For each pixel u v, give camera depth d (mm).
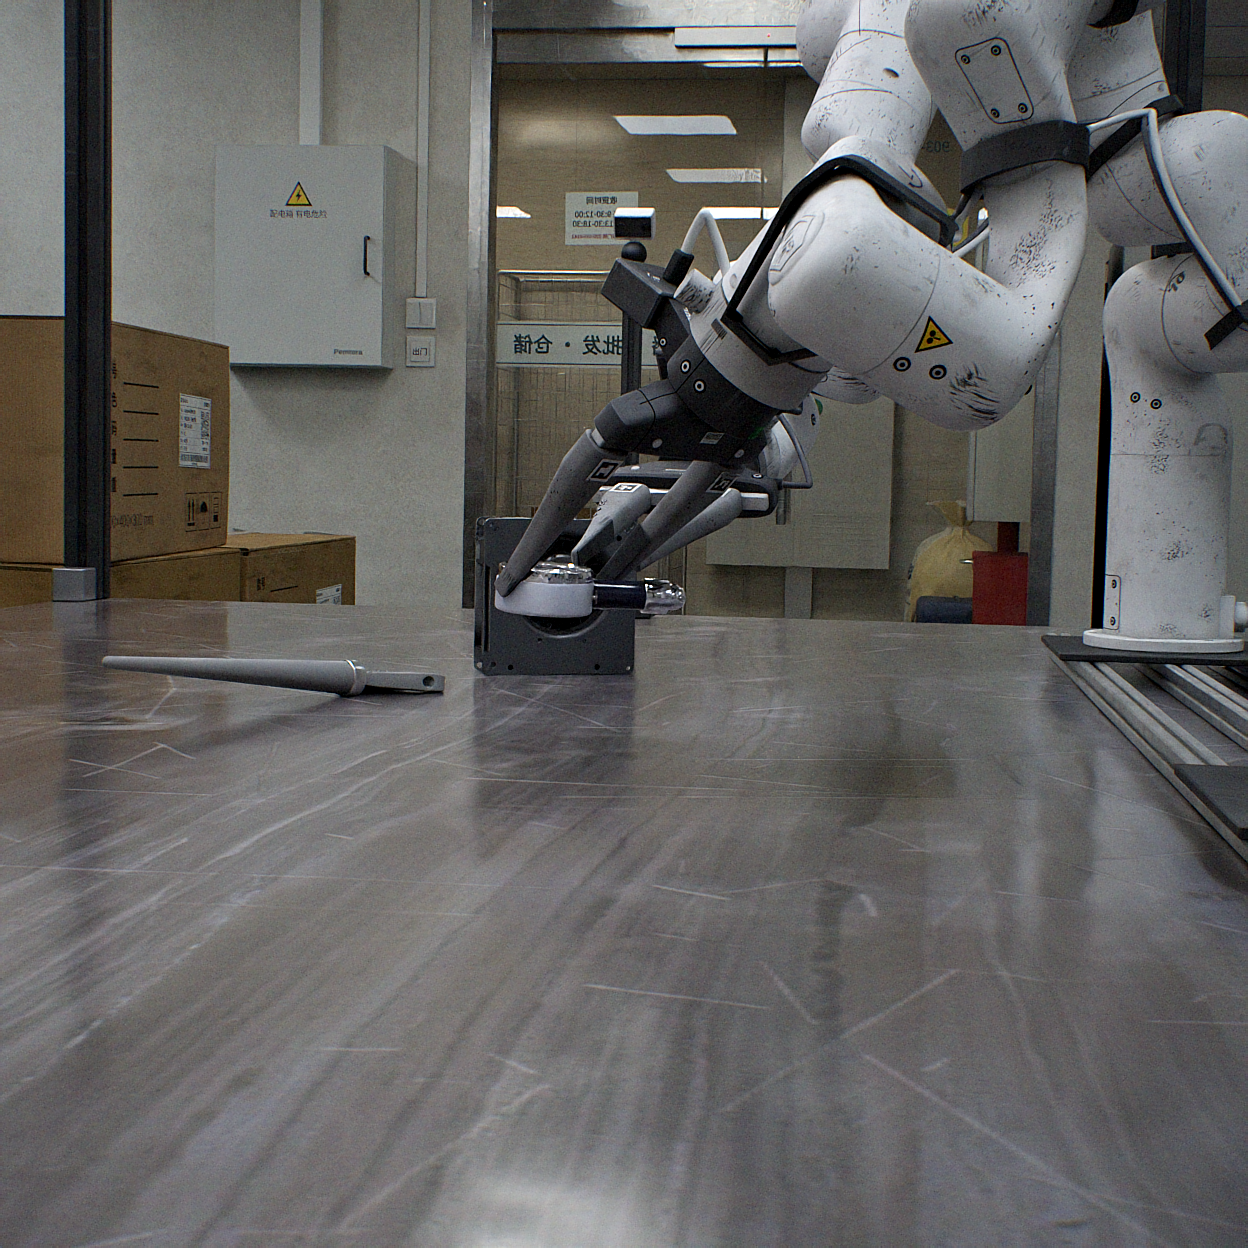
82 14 2305
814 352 1014
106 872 826
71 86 2303
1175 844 943
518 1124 524
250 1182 478
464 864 858
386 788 1051
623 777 1106
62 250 6192
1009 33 1005
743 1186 483
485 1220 457
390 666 1667
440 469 6066
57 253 6195
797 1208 469
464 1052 586
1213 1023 636
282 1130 515
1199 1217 470
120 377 2630
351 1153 499
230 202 5977
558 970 683
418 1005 635
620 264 1159
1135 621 1668
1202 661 1615
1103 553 6134
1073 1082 571
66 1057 573
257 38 6057
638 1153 504
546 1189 478
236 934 724
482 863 861
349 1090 549
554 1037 603
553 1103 541
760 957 707
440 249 6020
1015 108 1027
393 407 6074
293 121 6059
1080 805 1048
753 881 837
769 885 829
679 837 931
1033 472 5806
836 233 973
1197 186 1546
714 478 1192
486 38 5951
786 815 997
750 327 1078
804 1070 576
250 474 6154
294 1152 499
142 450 2726
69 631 1923
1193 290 1606
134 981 657
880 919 772
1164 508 1652
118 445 2630
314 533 3982
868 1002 651
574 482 1124
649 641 1959
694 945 723
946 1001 655
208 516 3036
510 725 1312
